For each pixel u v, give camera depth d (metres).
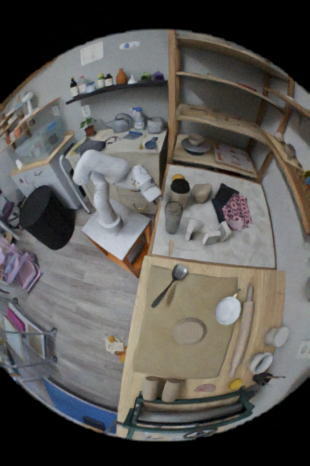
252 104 0.630
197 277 0.577
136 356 0.445
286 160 0.400
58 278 1.405
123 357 1.044
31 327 0.917
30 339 0.840
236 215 0.762
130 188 0.657
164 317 0.517
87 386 0.831
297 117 0.282
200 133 1.080
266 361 0.333
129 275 1.438
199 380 0.381
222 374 0.382
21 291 1.285
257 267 0.661
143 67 0.521
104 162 0.501
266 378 0.266
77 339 1.129
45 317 1.190
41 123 0.889
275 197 0.744
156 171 1.093
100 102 0.840
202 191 0.763
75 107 0.838
